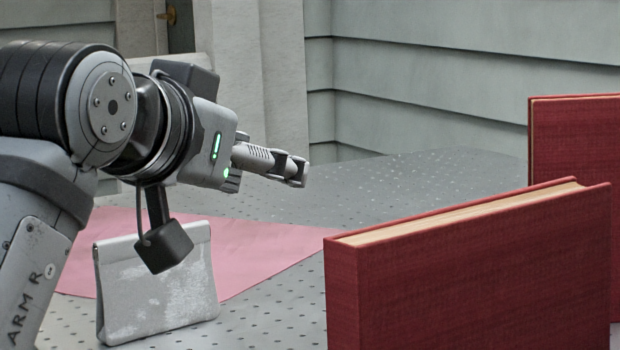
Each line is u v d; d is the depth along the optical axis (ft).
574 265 2.036
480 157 5.883
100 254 3.224
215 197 5.197
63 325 3.484
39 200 1.815
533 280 1.970
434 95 7.317
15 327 1.792
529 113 3.239
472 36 6.852
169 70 2.240
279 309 3.550
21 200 1.796
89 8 11.285
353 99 8.367
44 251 1.834
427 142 7.488
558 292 2.018
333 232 4.457
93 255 3.234
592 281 2.076
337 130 8.590
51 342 3.335
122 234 4.566
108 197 5.293
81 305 3.676
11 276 1.775
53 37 11.180
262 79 8.250
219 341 3.283
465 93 7.010
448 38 7.080
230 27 7.877
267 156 2.392
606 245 2.087
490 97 6.781
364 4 8.007
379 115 8.036
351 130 8.397
